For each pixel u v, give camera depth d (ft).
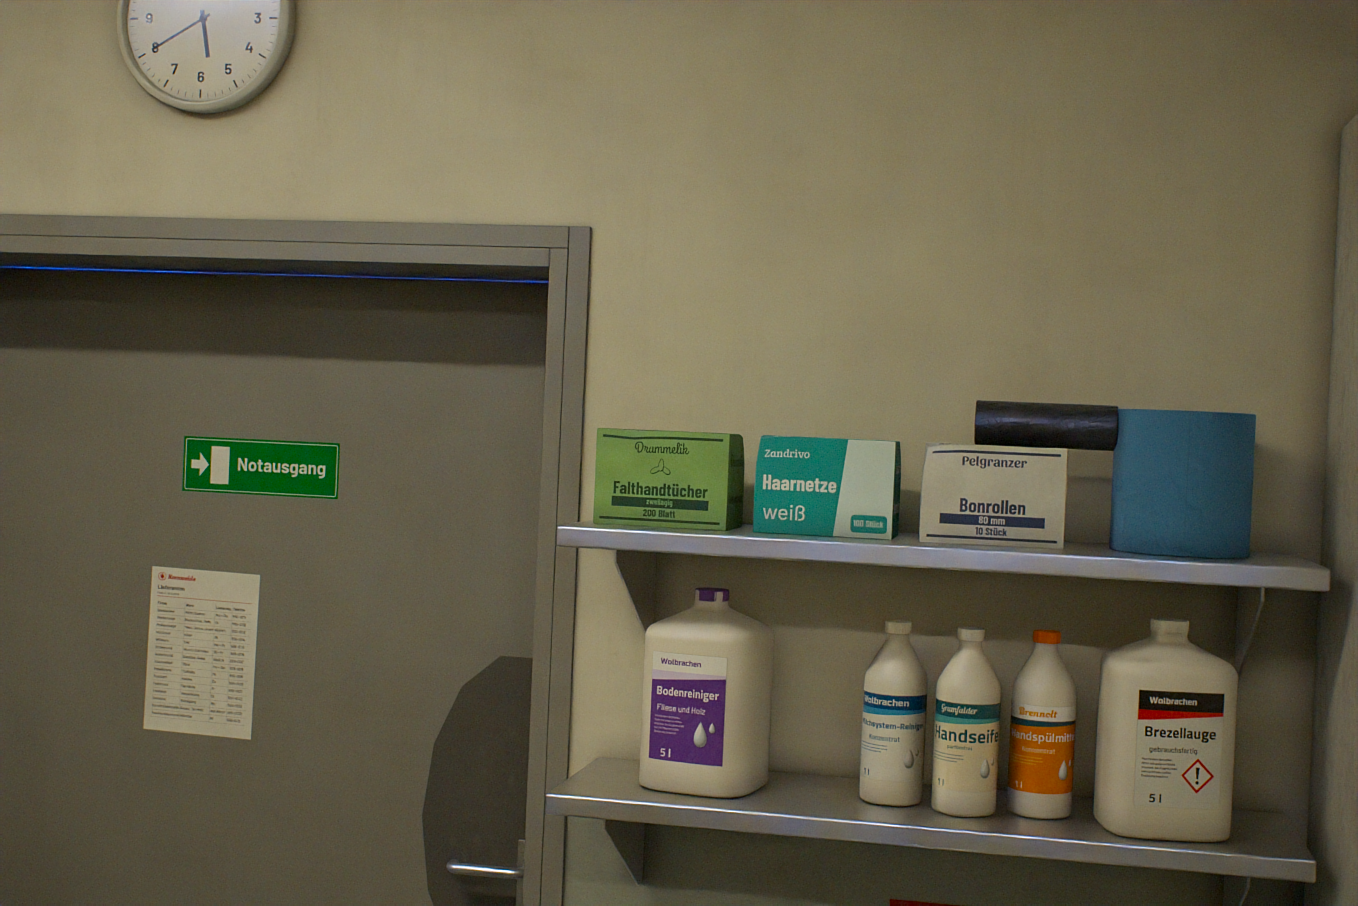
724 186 9.111
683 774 8.392
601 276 9.243
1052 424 8.242
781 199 9.053
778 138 9.054
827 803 8.352
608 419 9.240
